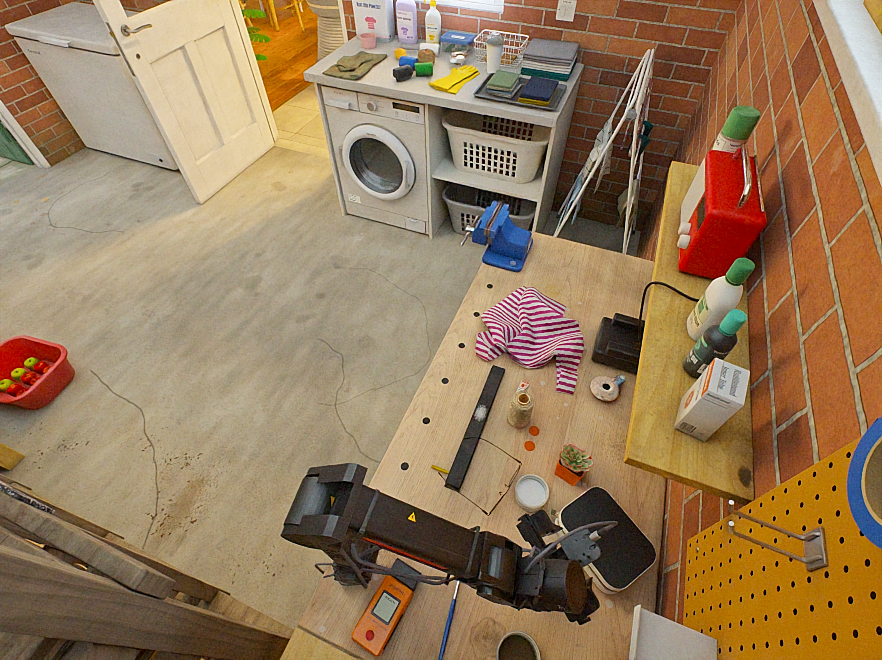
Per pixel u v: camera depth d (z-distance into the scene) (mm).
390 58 2332
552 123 1943
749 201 784
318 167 3329
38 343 2119
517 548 609
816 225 676
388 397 2099
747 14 1671
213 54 2796
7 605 321
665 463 640
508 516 919
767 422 639
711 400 595
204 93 2799
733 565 568
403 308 2450
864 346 490
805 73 911
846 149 658
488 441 980
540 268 1383
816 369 563
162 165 3238
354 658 771
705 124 1819
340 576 760
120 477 1856
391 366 2209
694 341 778
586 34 2198
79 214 2965
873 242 530
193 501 1796
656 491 952
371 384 2143
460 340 1205
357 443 1954
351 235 2838
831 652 379
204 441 1957
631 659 536
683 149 2185
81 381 2149
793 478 502
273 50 4743
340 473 537
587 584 717
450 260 2694
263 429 1994
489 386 1097
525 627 799
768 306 750
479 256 2717
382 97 2238
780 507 509
